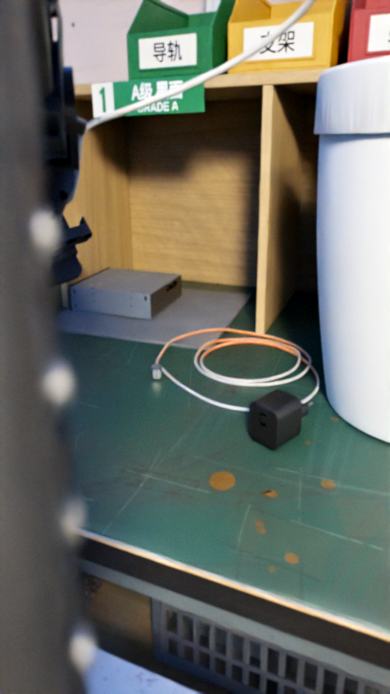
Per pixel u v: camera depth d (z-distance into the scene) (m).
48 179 0.359
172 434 0.547
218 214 1.060
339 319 0.523
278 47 0.698
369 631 0.330
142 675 0.317
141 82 0.774
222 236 1.071
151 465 0.496
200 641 1.053
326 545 0.396
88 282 0.939
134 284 0.922
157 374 0.664
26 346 0.064
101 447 0.526
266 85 0.707
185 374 0.685
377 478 0.472
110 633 1.080
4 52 0.059
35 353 0.066
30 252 0.065
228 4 0.768
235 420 0.572
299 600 0.350
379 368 0.496
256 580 0.366
